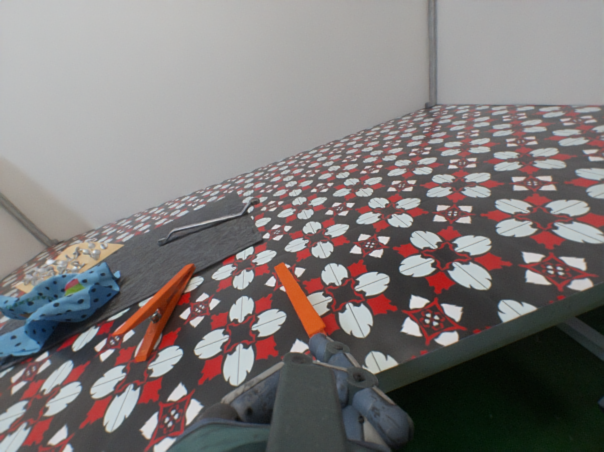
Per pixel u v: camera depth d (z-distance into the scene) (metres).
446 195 0.344
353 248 0.307
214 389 0.203
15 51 0.583
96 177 0.761
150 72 0.660
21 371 0.299
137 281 0.401
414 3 0.702
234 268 0.352
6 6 0.543
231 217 0.499
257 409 0.077
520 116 0.515
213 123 0.754
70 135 0.692
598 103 0.442
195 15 0.620
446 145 0.503
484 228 0.266
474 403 0.698
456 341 0.178
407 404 0.746
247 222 0.468
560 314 0.192
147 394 0.218
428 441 0.660
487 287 0.205
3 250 0.695
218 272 0.356
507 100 0.606
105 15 0.586
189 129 0.748
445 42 0.720
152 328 0.278
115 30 0.603
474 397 0.709
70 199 0.777
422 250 0.267
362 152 0.637
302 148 0.848
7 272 0.686
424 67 0.796
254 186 0.675
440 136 0.560
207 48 0.659
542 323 0.193
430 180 0.396
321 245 0.334
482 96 0.669
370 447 0.062
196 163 0.802
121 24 0.600
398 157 0.528
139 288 0.379
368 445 0.062
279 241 0.378
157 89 0.682
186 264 0.399
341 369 0.103
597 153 0.318
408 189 0.393
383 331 0.201
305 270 0.299
